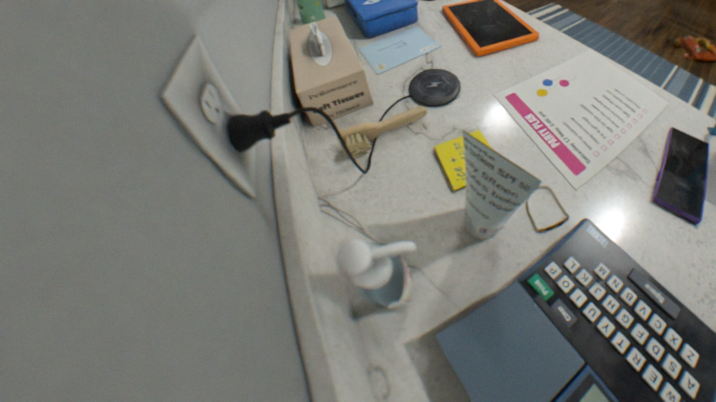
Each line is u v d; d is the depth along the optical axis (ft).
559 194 0.865
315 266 0.481
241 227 0.370
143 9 0.319
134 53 0.270
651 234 0.612
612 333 0.328
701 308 0.331
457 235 0.755
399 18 2.144
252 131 0.520
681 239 0.552
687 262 0.472
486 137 1.187
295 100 1.269
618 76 1.472
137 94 0.251
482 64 1.724
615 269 0.488
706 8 7.917
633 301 0.382
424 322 0.472
